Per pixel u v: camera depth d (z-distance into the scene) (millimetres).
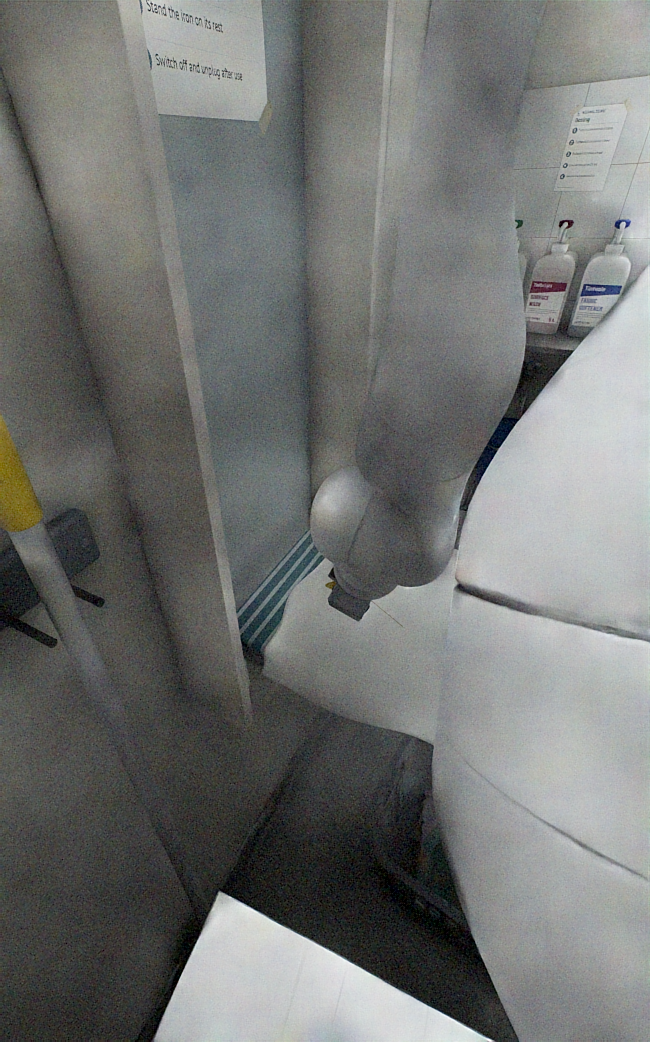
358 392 786
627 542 66
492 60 124
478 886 82
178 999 392
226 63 480
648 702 62
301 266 701
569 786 68
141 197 327
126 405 449
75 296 405
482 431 230
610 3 1423
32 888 561
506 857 76
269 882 1183
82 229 365
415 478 255
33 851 546
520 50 126
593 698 67
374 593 464
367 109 579
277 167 593
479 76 127
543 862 70
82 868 634
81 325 421
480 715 84
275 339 692
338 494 322
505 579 82
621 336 84
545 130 1609
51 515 449
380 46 544
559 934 69
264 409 716
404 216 176
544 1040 75
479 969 1054
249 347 641
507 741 77
